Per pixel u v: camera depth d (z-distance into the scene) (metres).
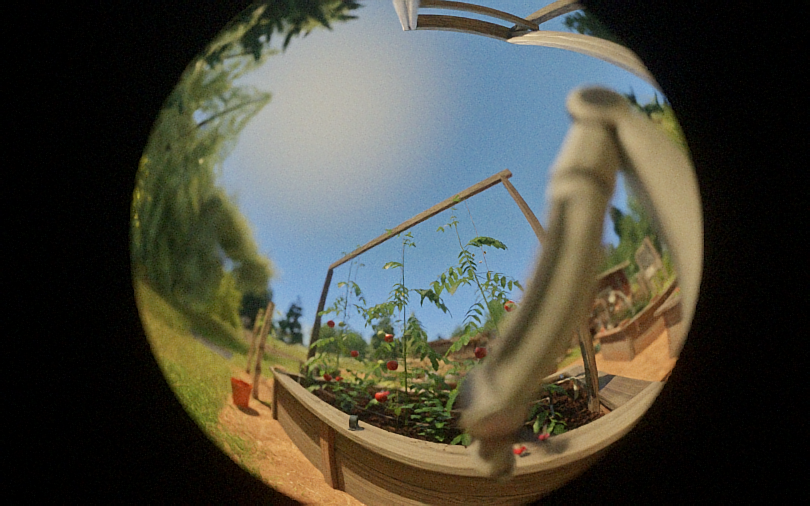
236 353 2.147
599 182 0.095
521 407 0.087
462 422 0.101
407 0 0.092
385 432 0.362
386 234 1.736
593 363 0.288
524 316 0.120
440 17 0.250
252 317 36.852
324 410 0.468
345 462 0.254
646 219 4.082
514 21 0.149
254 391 0.812
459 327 25.492
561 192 0.121
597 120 0.081
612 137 0.075
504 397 0.095
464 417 0.102
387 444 0.268
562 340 0.090
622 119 0.051
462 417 0.103
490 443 0.085
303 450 0.323
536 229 0.791
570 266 0.102
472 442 0.319
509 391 0.095
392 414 0.763
